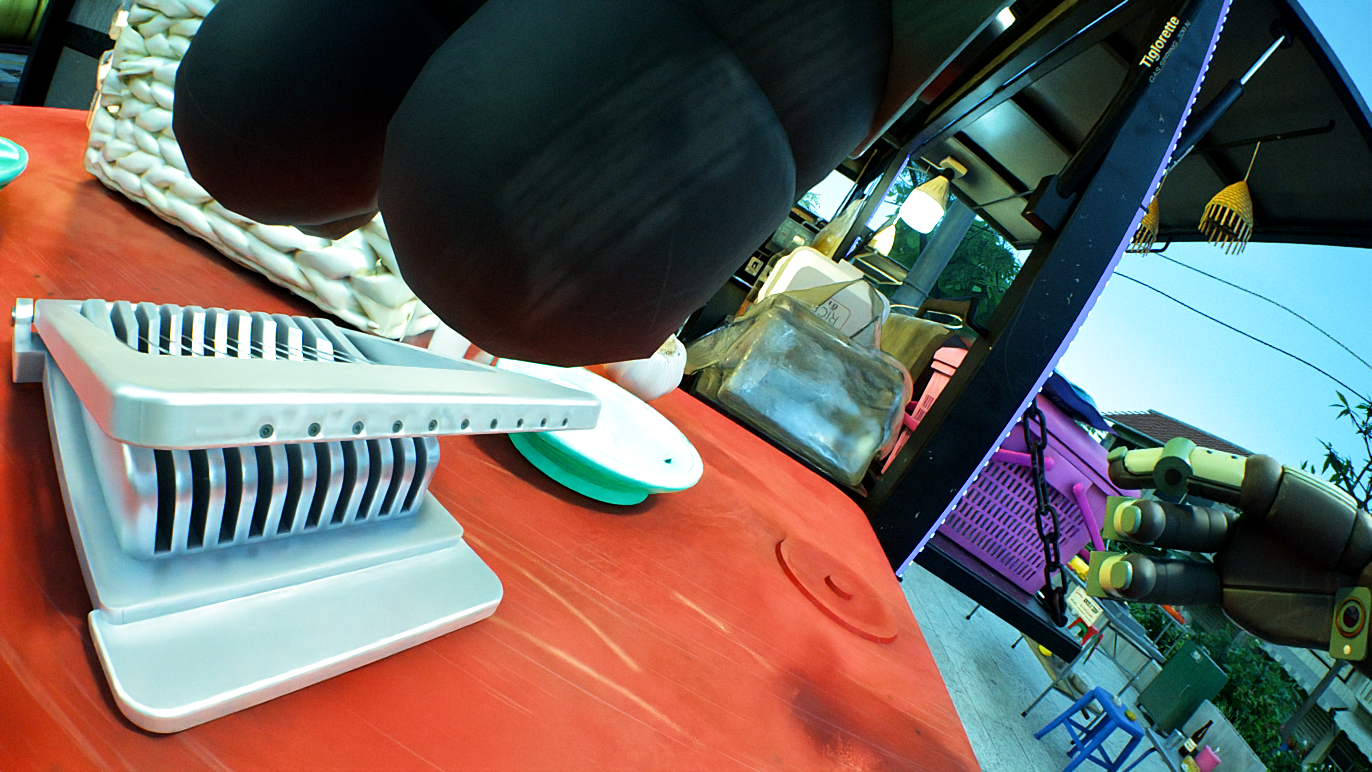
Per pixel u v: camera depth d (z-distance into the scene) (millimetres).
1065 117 1013
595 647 141
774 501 325
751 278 2884
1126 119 360
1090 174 410
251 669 76
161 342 105
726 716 143
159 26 163
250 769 69
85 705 58
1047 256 437
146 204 193
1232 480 121
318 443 102
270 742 75
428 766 89
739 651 173
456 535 130
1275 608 112
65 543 75
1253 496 115
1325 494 96
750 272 2847
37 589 64
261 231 192
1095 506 599
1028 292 449
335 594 99
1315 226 531
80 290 131
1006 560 648
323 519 105
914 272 3784
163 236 193
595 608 155
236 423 51
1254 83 465
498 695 111
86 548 68
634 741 120
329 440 62
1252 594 120
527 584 148
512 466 198
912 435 538
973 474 515
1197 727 3721
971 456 499
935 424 501
